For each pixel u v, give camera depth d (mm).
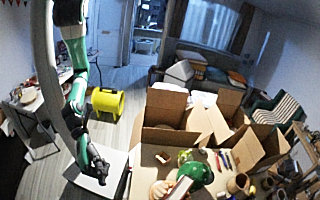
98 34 2767
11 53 640
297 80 1590
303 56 1367
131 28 2916
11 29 497
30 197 548
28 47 919
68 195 817
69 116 355
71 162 878
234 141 862
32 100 738
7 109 710
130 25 2810
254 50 2990
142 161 653
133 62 3765
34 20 245
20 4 437
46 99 469
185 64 1860
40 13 247
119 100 1783
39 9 232
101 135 1542
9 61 642
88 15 2516
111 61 3229
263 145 762
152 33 4699
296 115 1393
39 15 249
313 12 593
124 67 3362
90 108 356
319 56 954
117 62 3248
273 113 1947
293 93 1699
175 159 699
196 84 2445
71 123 349
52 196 719
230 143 872
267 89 2498
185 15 2523
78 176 803
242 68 3461
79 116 375
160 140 801
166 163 655
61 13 243
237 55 3229
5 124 527
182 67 1769
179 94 1102
